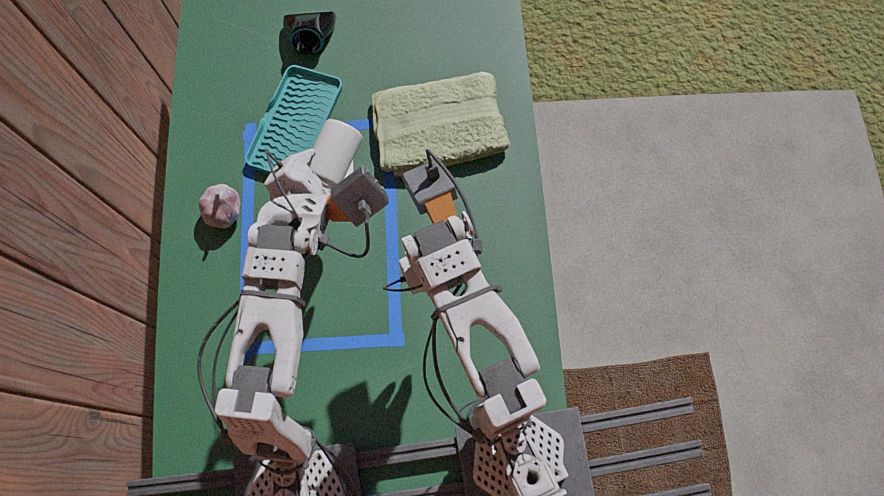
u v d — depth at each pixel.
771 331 1.599
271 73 0.994
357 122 0.967
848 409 1.539
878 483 1.487
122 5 1.005
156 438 0.846
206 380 0.866
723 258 1.653
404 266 0.700
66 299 0.812
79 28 0.870
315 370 0.868
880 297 1.615
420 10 1.020
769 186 1.706
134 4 1.049
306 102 0.974
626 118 1.767
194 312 0.893
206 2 1.035
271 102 0.967
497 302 0.613
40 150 0.774
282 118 0.965
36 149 0.768
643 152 1.739
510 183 0.936
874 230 1.666
